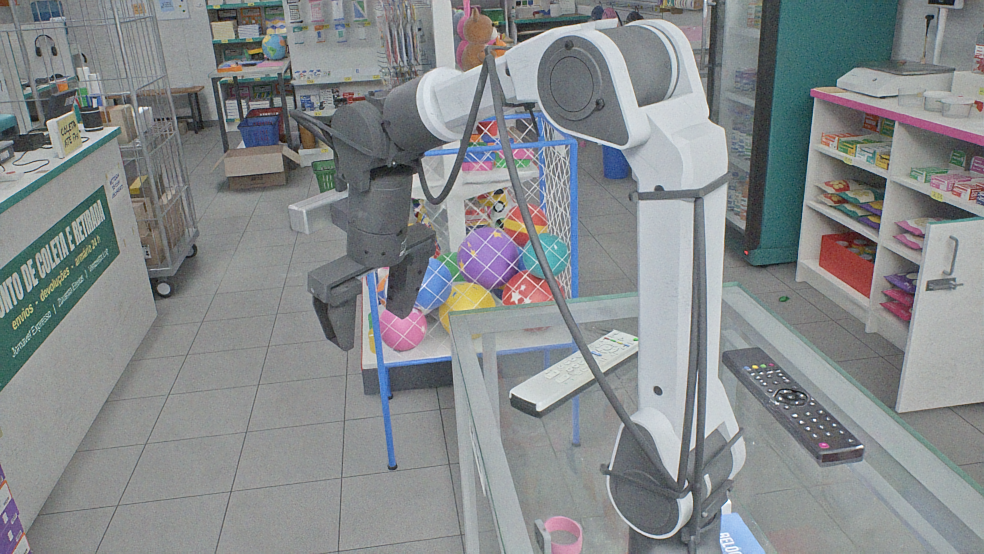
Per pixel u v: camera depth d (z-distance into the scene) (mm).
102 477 2531
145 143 3637
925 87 3084
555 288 470
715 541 556
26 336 2406
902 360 2968
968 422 2564
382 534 2208
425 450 2582
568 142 2179
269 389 3016
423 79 608
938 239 2286
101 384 2973
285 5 6320
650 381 533
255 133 6271
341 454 2585
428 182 2670
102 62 8060
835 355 3032
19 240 2433
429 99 600
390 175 700
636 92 479
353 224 721
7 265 2332
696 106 502
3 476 1830
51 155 2904
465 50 2624
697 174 470
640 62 477
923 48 3407
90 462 2615
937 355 2442
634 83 474
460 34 2790
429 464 2508
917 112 2813
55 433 2545
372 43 6523
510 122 6457
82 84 4382
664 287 500
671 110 484
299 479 2469
